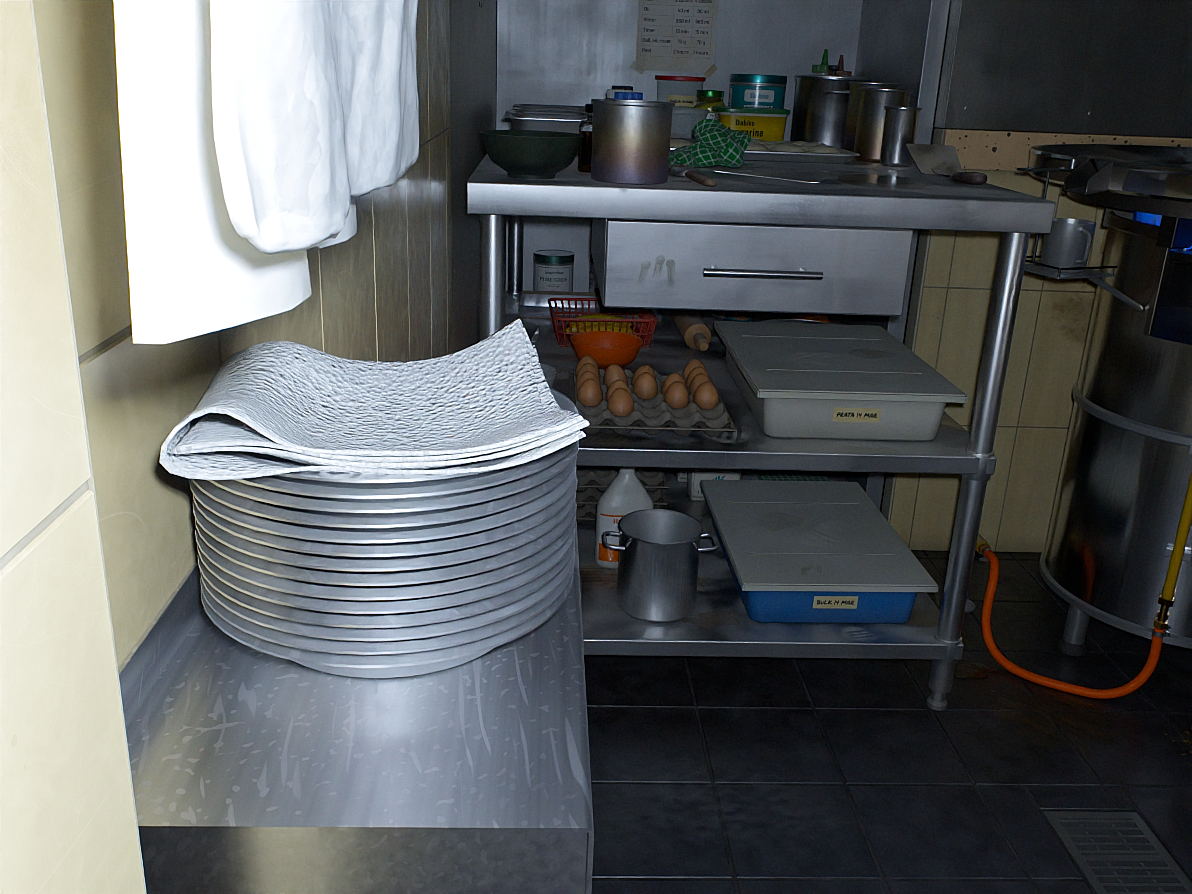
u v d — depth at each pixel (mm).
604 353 1976
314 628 352
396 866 308
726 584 1938
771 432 1693
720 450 1634
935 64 2129
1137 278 1765
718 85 2601
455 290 1566
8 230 184
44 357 199
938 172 1856
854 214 1505
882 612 1806
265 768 326
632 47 2564
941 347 2265
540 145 1473
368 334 806
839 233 1519
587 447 1624
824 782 1616
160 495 373
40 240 196
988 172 2145
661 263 1523
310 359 424
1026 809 1574
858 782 1619
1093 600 1913
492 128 2475
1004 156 2120
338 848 305
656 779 1607
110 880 235
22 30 188
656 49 2567
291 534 335
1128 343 1792
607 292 1534
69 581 211
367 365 446
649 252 1517
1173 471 1762
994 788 1618
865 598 1792
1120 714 1823
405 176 993
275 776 323
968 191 1603
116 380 333
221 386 389
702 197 1489
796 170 1834
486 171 1604
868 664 1945
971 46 2067
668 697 1818
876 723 1769
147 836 301
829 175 1768
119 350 334
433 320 1271
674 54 2573
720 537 2072
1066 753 1710
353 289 739
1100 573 1893
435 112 1239
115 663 235
